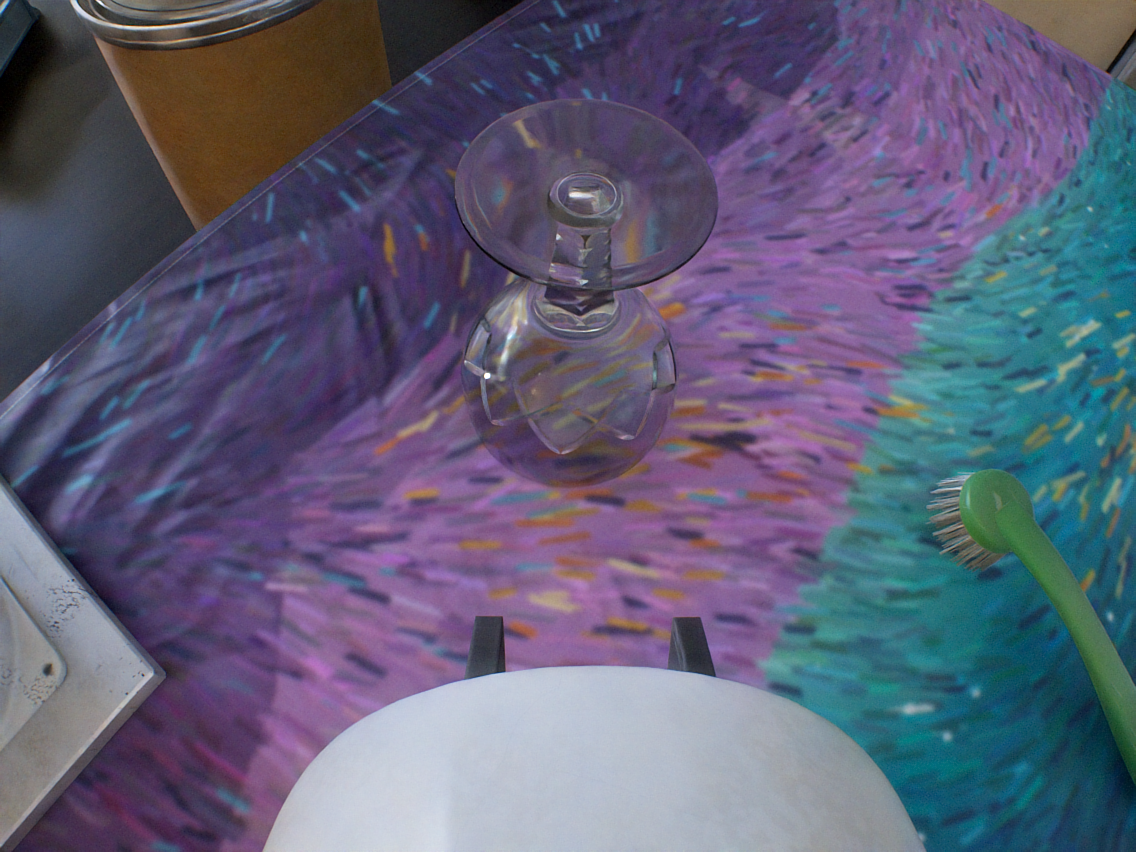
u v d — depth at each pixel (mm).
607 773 60
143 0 774
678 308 408
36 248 1382
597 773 60
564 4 535
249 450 352
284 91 889
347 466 352
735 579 339
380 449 357
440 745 65
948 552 352
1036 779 302
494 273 410
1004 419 390
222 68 819
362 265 407
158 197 1458
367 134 456
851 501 361
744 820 56
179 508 336
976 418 389
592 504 352
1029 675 325
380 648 314
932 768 304
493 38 509
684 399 381
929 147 490
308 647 312
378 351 382
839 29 549
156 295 390
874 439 378
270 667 307
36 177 1475
